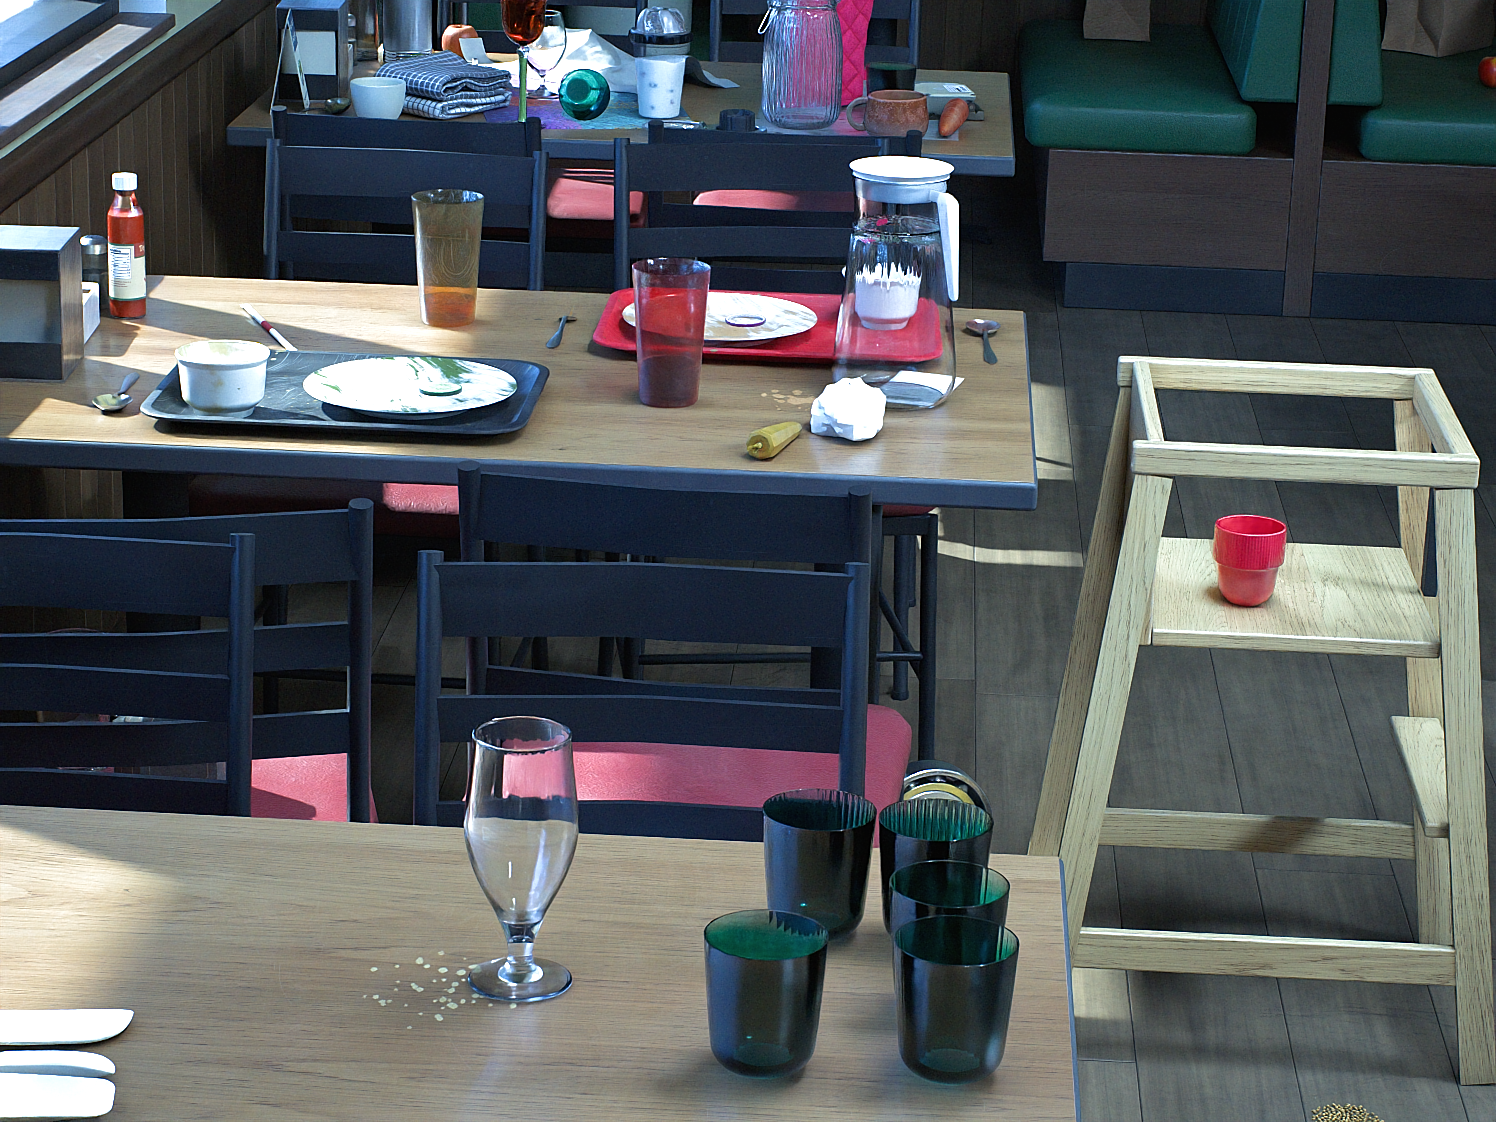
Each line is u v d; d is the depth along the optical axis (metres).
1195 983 4.147
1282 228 7.387
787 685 5.114
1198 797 4.730
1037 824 4.233
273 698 4.856
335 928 2.416
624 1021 2.286
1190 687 5.157
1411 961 3.862
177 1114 2.140
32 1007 2.280
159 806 2.982
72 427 3.621
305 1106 2.155
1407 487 4.077
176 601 2.962
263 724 3.127
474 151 4.843
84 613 4.772
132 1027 2.255
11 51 4.619
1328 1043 3.998
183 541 2.953
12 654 3.050
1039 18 8.437
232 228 5.664
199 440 3.587
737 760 3.464
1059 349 7.112
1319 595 3.912
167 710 2.971
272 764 3.419
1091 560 4.127
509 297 4.233
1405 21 8.008
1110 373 6.935
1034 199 8.562
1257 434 6.526
